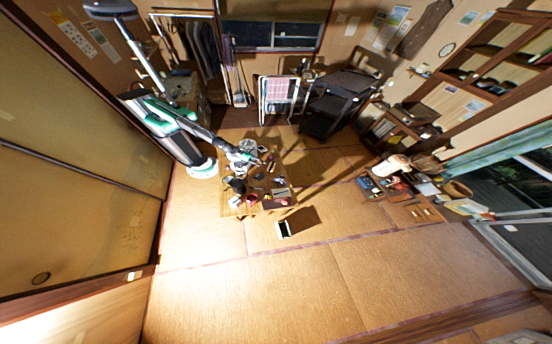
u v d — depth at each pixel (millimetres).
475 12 1392
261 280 1337
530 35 1025
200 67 2270
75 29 1051
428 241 1613
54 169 827
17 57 742
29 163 737
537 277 1425
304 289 1312
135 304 1109
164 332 1117
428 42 1754
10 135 672
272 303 1246
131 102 1062
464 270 1460
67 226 836
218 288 1289
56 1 963
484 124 1465
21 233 671
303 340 1125
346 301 1275
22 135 708
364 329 1176
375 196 1726
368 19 2349
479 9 1369
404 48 1950
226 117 2865
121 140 1277
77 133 946
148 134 1625
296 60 2751
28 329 616
